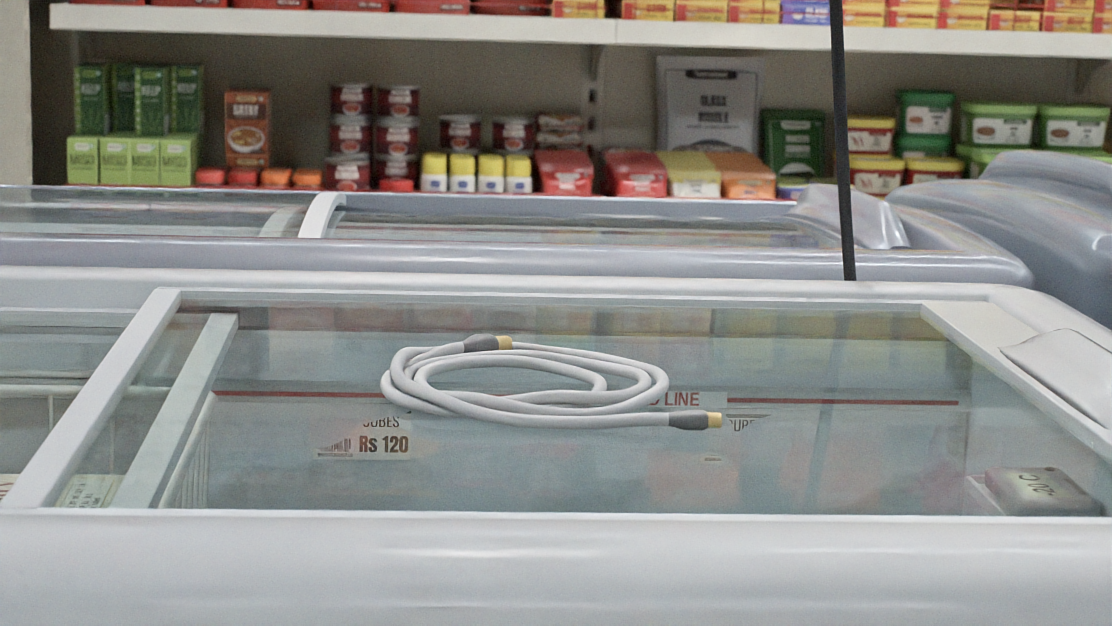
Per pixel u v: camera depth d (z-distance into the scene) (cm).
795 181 324.5
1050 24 314.9
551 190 315.7
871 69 347.6
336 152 319.8
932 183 177.5
